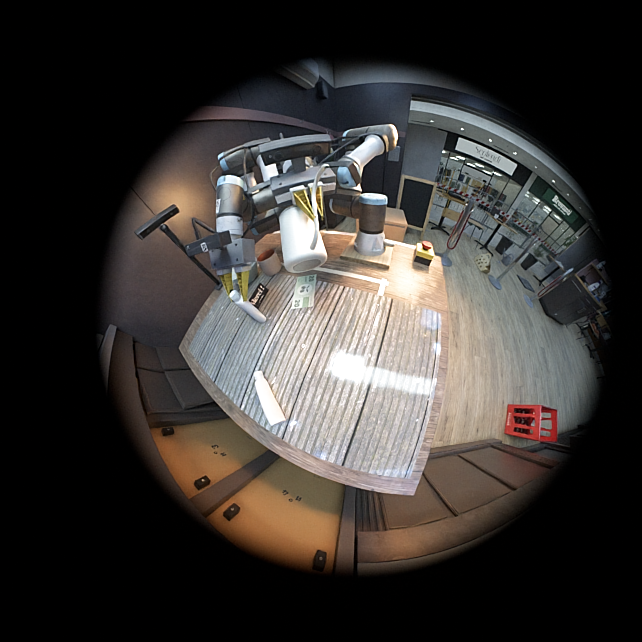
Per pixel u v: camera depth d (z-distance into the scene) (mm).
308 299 383
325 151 129
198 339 309
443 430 667
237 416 212
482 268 1497
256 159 176
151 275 275
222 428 328
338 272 438
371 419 235
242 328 337
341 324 345
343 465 179
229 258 195
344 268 447
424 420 225
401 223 1046
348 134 188
